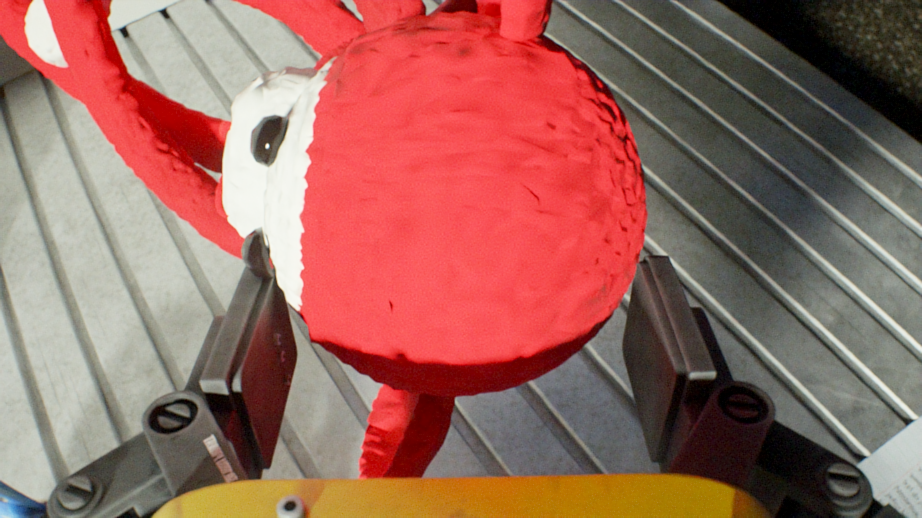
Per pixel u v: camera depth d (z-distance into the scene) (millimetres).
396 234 117
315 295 130
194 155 256
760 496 119
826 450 118
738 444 114
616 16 625
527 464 392
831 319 436
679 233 480
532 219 117
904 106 1616
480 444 413
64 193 529
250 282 149
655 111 551
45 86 628
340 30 241
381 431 199
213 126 256
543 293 122
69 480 114
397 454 160
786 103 552
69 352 445
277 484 102
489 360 131
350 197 119
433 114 115
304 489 101
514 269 118
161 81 601
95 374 444
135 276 480
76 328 461
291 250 132
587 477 102
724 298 449
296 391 424
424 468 168
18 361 444
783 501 117
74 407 422
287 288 141
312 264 129
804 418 399
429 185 114
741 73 575
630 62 586
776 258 465
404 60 121
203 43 629
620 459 391
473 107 116
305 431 409
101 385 444
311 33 243
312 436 407
